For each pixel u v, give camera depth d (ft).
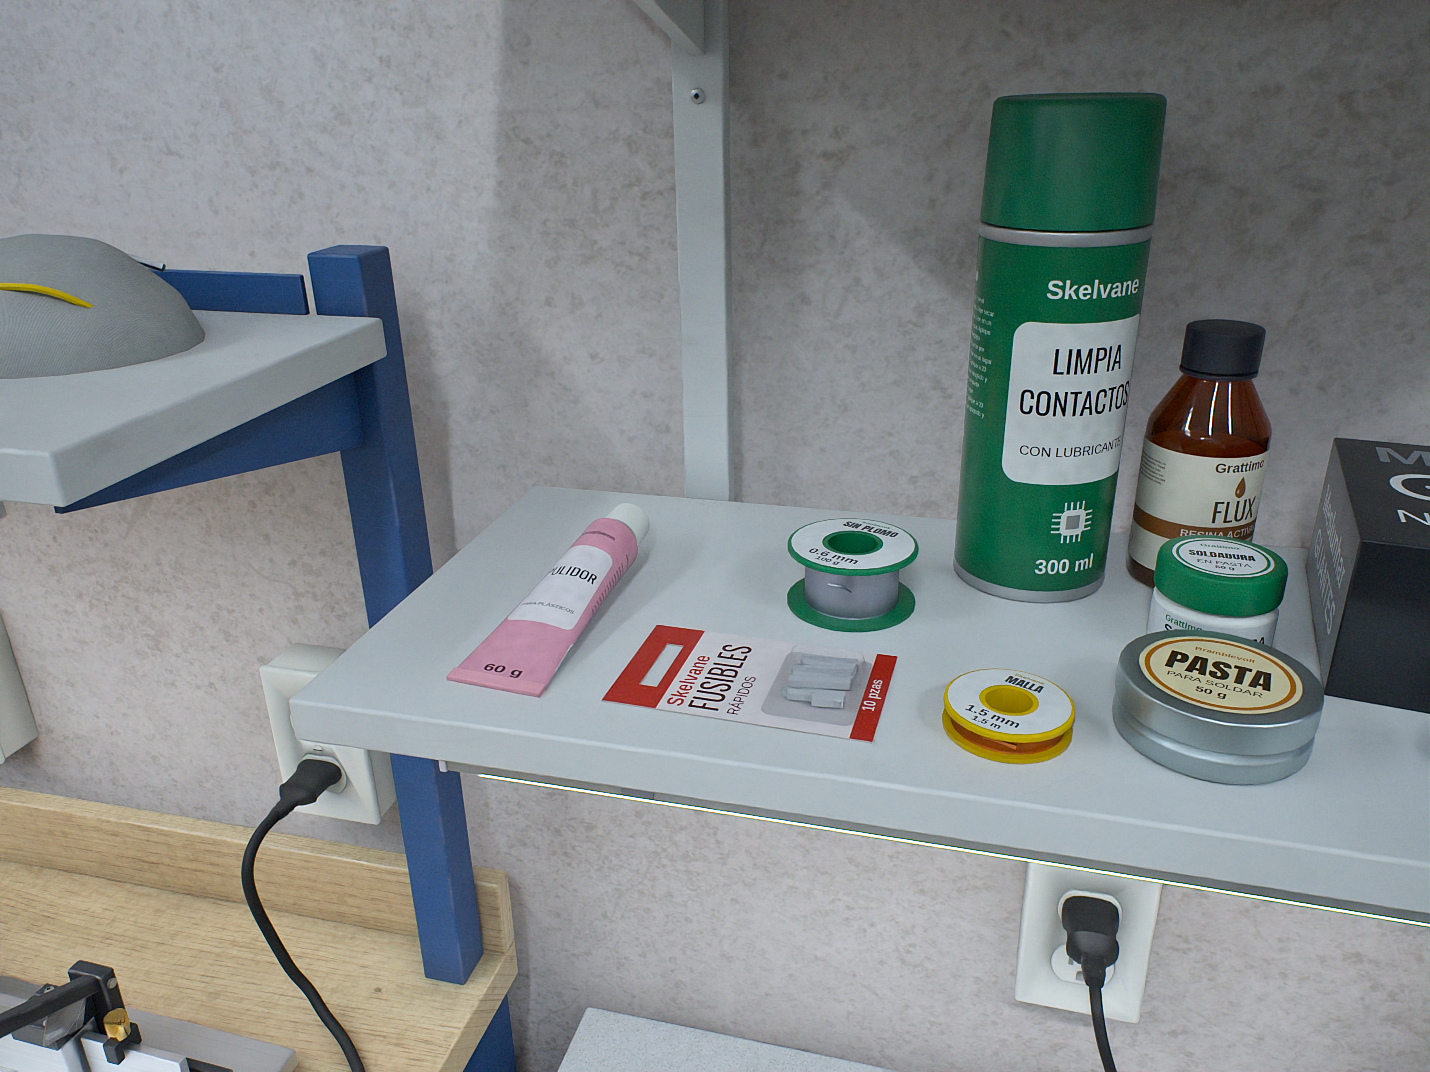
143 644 2.563
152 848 2.647
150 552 2.445
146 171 2.072
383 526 1.969
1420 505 1.305
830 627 1.467
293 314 1.823
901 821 1.171
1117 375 1.418
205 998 2.386
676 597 1.567
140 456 1.316
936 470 1.899
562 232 1.906
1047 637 1.441
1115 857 1.120
